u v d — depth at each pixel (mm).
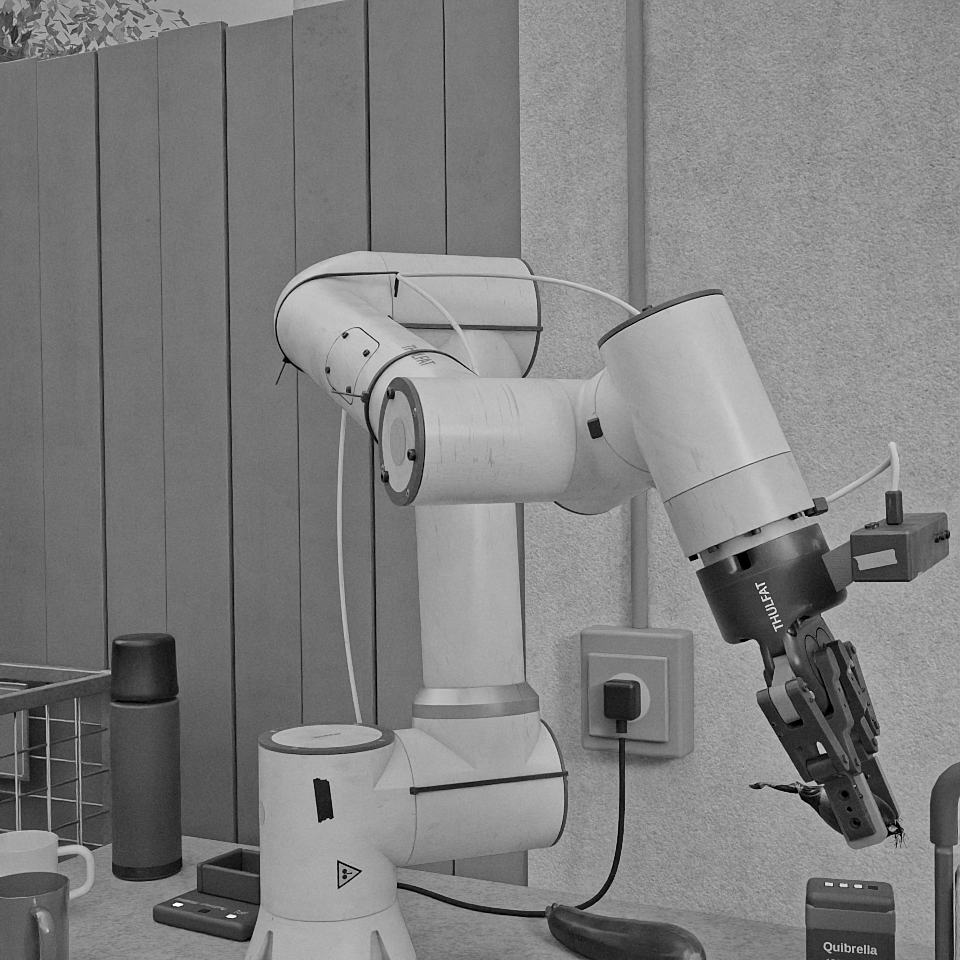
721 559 763
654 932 1176
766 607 744
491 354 1198
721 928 1325
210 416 1652
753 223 1337
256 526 1630
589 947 1229
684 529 770
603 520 1416
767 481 750
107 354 1729
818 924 1136
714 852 1370
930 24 1257
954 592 1259
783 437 773
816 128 1307
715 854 1369
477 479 819
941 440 1262
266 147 1611
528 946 1283
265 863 1135
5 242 1804
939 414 1262
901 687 1283
